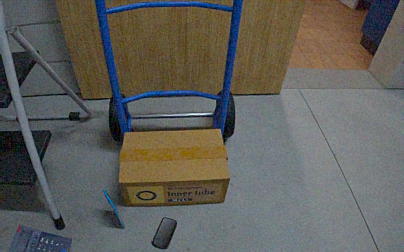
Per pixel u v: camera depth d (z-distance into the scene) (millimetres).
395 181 929
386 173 959
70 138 1054
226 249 754
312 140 1090
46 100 1225
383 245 740
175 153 818
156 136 867
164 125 1130
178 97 1266
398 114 1239
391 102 1313
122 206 849
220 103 851
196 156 812
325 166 989
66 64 1139
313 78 1435
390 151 1047
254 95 1297
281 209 856
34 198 840
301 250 746
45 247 687
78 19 937
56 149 1008
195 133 882
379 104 1293
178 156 810
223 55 1118
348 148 1059
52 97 1243
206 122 1151
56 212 733
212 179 755
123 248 743
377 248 736
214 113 1022
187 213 842
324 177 951
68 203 839
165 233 770
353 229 790
